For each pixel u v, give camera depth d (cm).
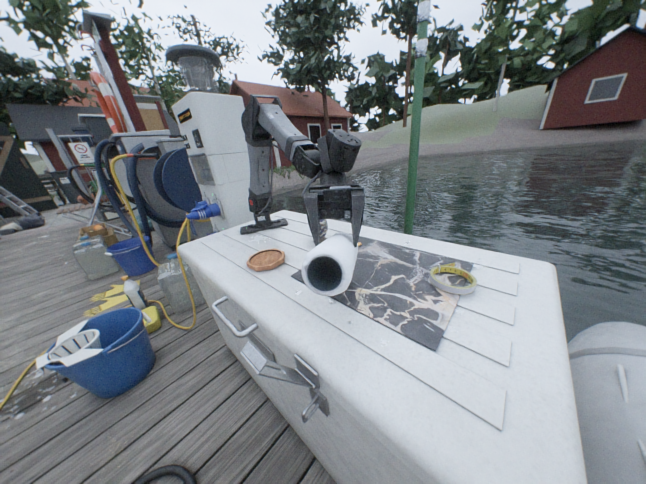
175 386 84.9
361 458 34.0
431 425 22.0
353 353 30.4
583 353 55.7
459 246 56.0
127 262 166.6
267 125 54.4
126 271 171.3
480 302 36.7
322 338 33.3
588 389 48.7
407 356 28.9
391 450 23.2
